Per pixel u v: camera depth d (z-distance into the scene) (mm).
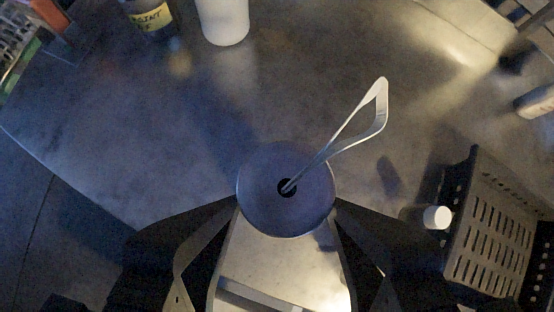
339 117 402
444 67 456
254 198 116
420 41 464
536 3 377
